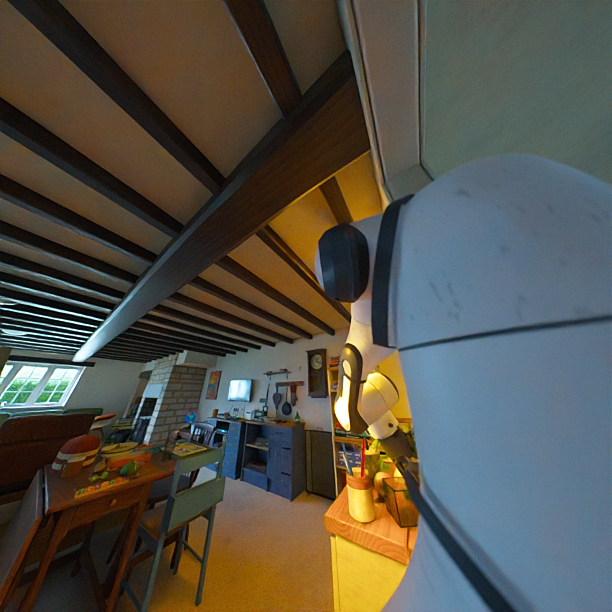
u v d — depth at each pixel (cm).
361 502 46.2
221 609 94.4
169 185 82.3
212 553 128.9
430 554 6.8
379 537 40.1
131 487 96.6
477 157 73.8
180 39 47.1
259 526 155.8
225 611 93.5
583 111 60.6
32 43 46.5
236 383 356.8
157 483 148.0
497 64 51.6
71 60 45.1
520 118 62.5
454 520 6.0
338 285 17.7
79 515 80.0
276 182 65.0
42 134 61.2
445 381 6.7
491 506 5.1
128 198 80.4
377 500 53.6
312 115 48.7
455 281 6.8
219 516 168.8
